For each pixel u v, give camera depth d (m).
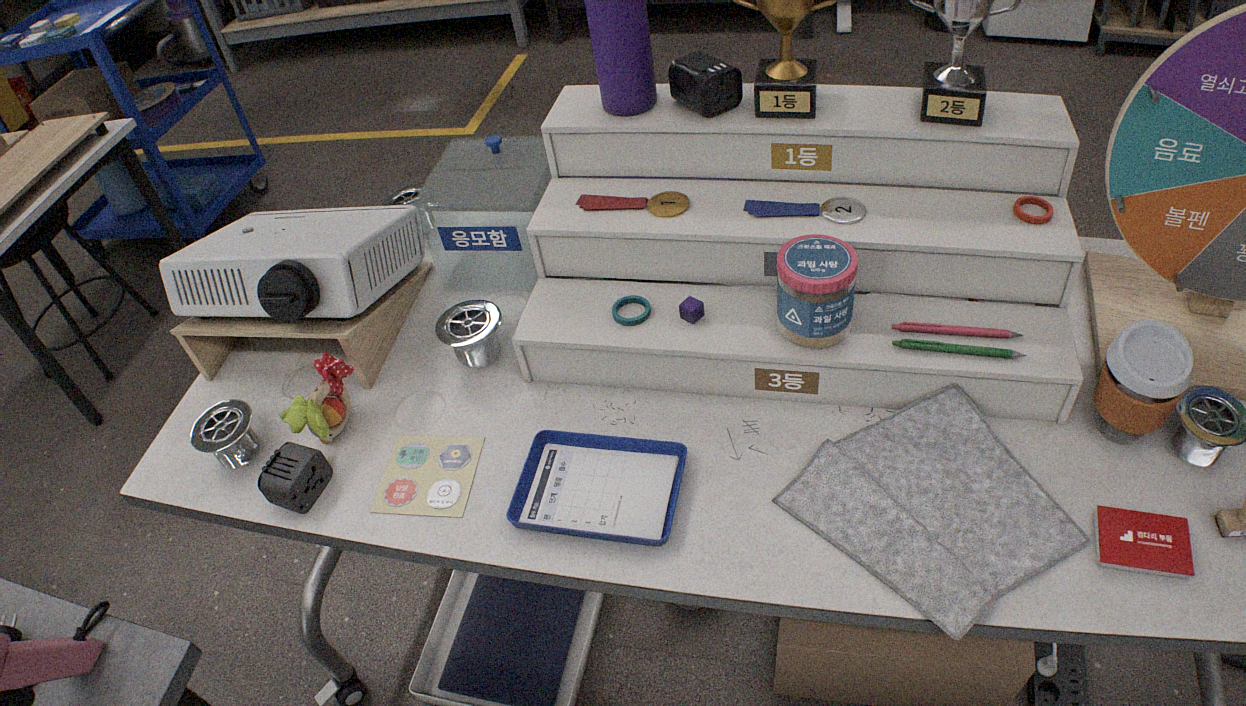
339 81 3.488
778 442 0.859
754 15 3.331
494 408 0.954
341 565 1.681
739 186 0.941
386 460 0.922
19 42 2.157
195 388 1.062
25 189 1.793
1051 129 0.818
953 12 0.757
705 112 0.905
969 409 0.824
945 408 0.834
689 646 1.450
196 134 3.380
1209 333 0.843
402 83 3.346
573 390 0.956
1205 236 0.776
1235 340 0.829
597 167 0.989
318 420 0.884
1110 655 1.288
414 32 3.765
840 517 0.779
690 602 0.763
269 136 3.209
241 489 0.922
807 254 0.807
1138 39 2.671
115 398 2.184
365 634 1.557
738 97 0.916
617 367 0.922
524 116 2.948
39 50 2.052
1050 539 0.721
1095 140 2.377
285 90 3.535
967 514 0.755
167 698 0.723
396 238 1.037
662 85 0.991
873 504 0.769
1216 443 0.701
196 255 0.972
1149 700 1.216
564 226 0.934
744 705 1.355
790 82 0.864
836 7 3.300
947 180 0.880
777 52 3.047
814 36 3.114
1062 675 1.247
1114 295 0.909
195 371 2.209
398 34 3.784
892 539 0.744
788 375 0.865
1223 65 0.644
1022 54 2.831
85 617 0.755
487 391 0.976
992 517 0.747
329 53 3.770
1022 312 0.836
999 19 2.842
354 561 1.684
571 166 0.997
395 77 3.405
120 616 1.652
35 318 2.566
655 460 0.860
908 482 0.793
